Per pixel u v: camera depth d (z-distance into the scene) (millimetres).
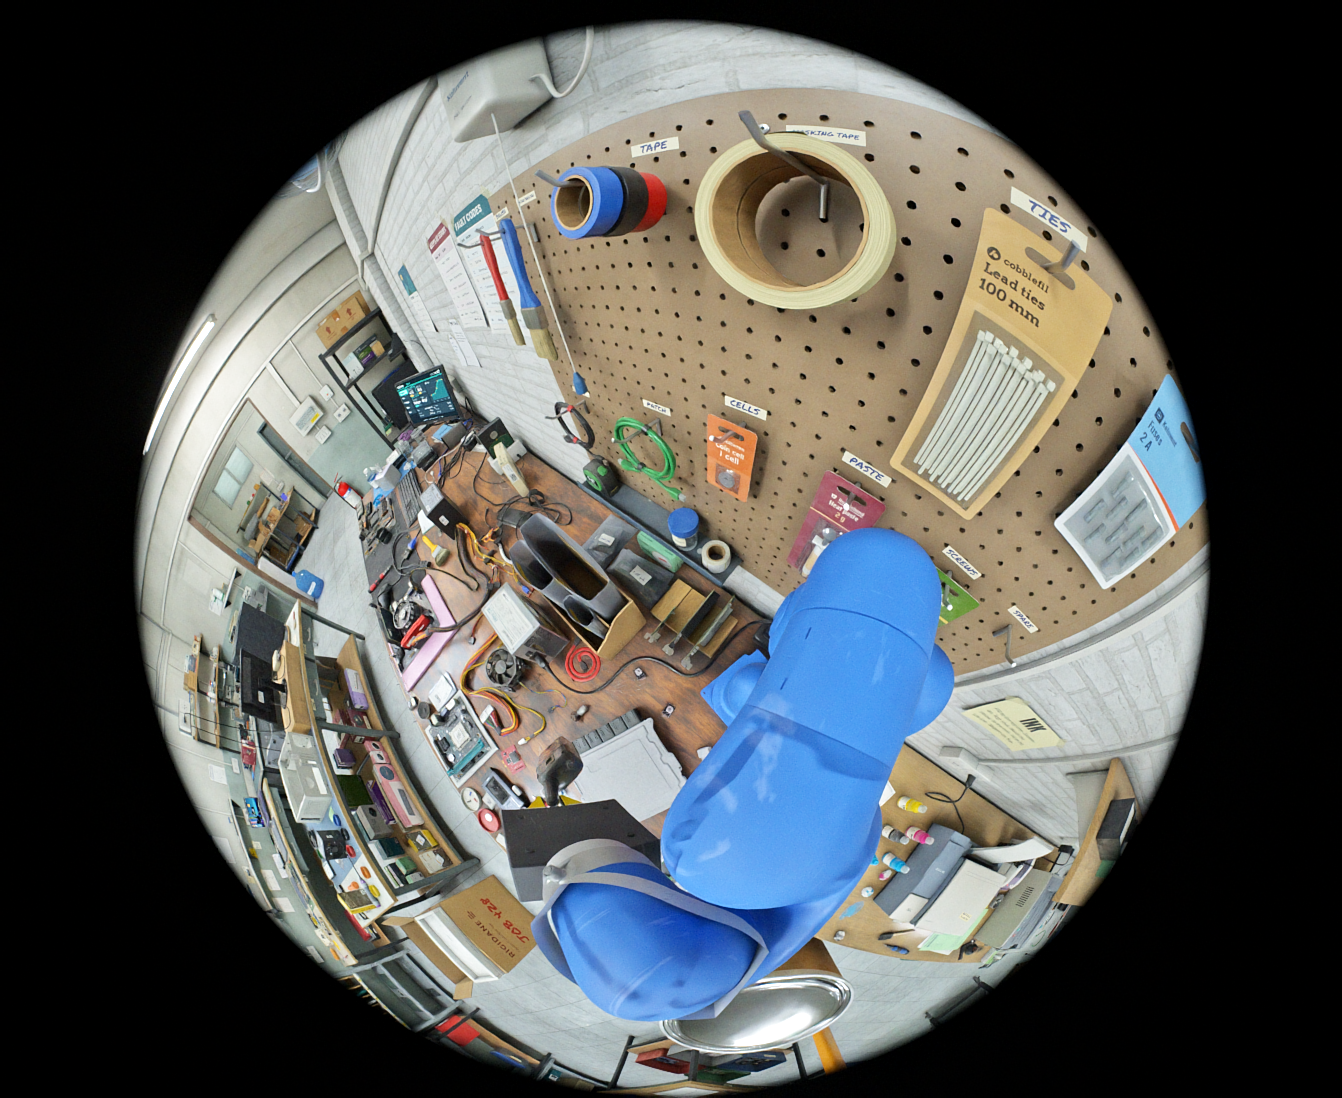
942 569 219
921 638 98
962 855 308
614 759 527
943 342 102
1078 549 75
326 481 1721
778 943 63
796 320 163
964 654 253
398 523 983
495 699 623
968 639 236
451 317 572
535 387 596
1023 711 211
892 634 99
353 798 864
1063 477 79
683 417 339
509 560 803
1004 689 237
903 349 126
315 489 2816
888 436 183
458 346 716
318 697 897
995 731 282
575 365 391
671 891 92
